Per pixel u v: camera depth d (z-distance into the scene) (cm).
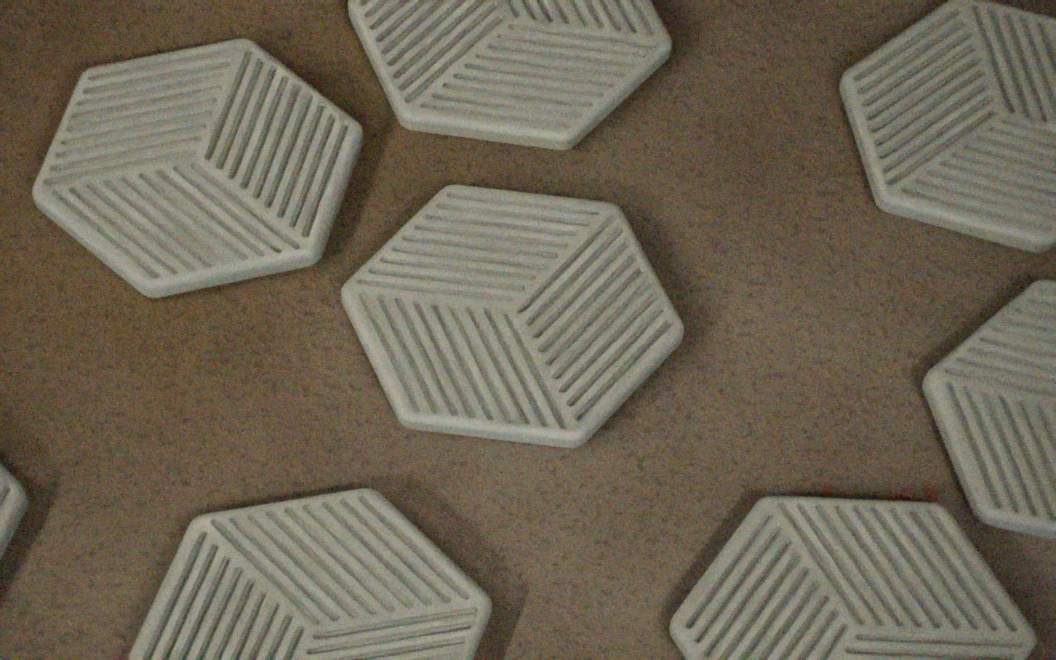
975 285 89.5
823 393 87.6
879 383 87.9
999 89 91.6
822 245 90.0
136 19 93.4
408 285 87.8
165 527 85.0
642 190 90.8
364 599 82.9
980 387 86.5
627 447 86.6
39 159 90.9
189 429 86.5
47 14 93.4
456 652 82.2
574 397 86.3
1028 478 85.1
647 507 85.7
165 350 87.8
